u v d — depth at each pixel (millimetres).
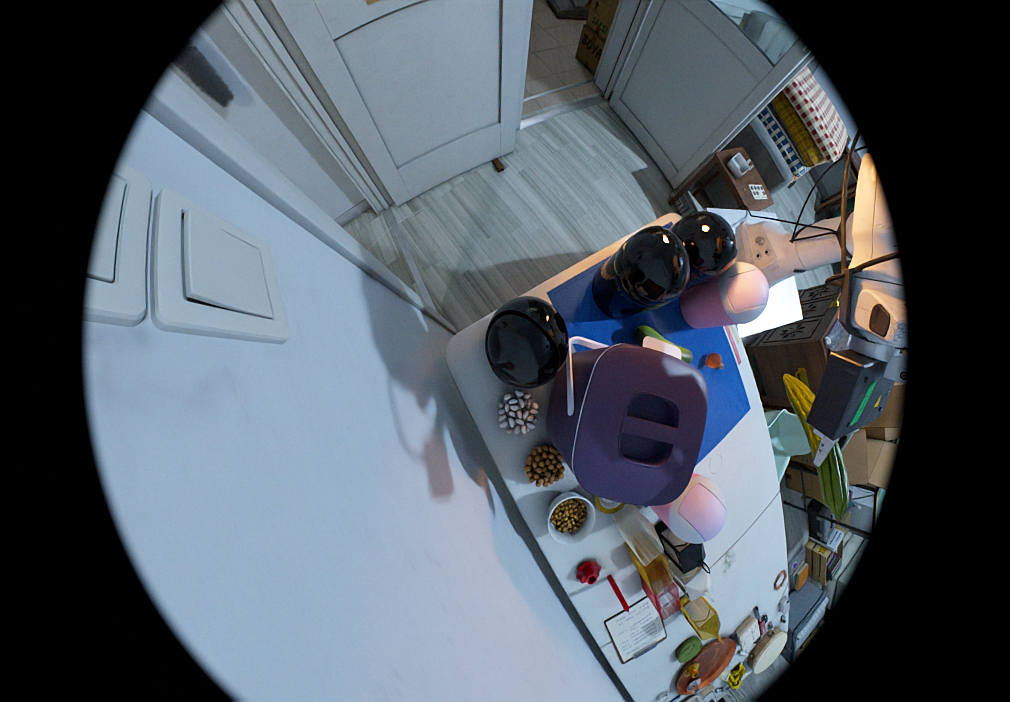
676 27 653
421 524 183
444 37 583
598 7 958
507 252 1250
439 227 1261
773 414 901
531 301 296
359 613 86
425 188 1248
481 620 171
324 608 72
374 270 350
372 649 78
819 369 736
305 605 66
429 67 666
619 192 1281
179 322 61
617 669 408
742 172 818
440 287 1236
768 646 352
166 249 58
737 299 325
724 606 417
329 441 135
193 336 70
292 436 109
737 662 389
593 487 254
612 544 441
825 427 127
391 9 427
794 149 659
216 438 67
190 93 68
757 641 388
